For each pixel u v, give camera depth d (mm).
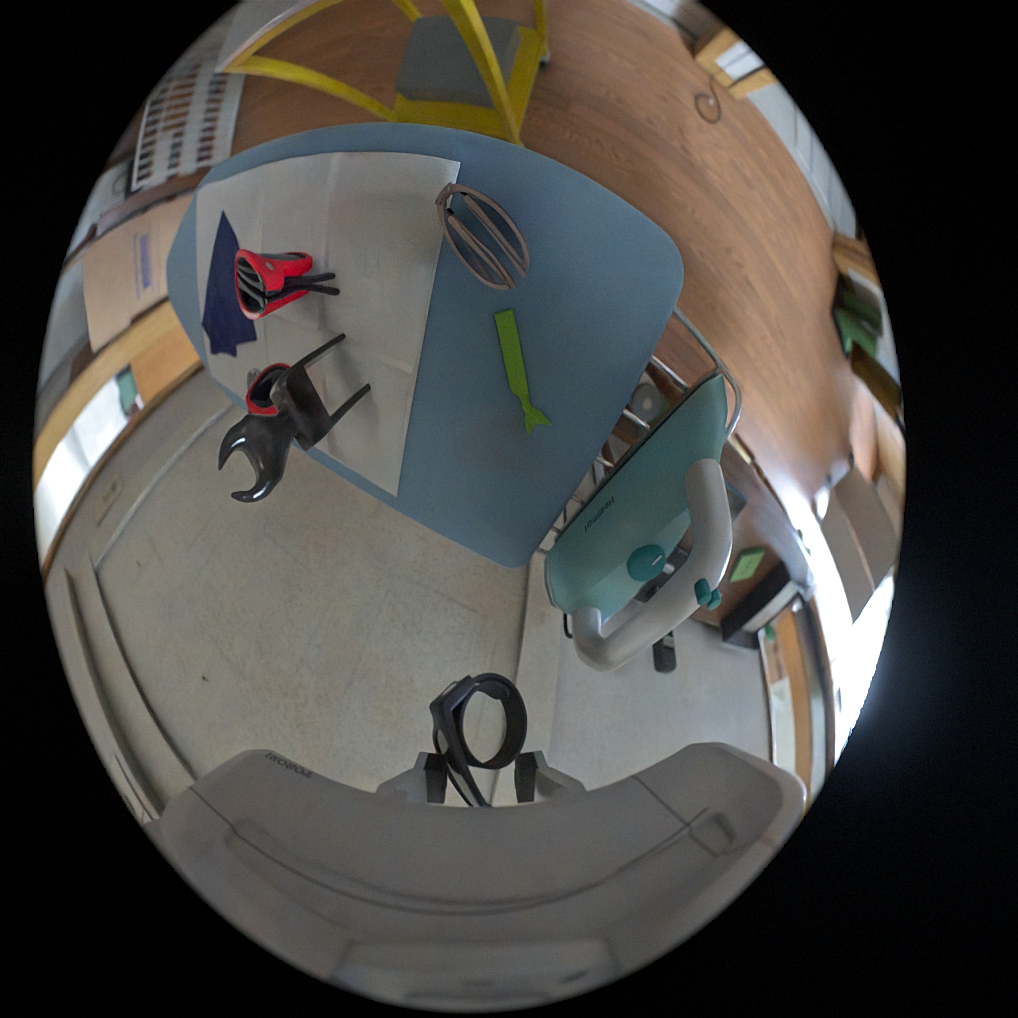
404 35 377
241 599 266
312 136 136
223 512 323
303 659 262
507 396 236
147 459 290
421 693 290
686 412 182
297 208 177
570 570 273
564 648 401
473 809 56
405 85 379
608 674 383
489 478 291
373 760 218
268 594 290
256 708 195
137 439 291
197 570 248
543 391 224
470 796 81
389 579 376
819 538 741
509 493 293
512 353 212
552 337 198
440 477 311
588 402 215
